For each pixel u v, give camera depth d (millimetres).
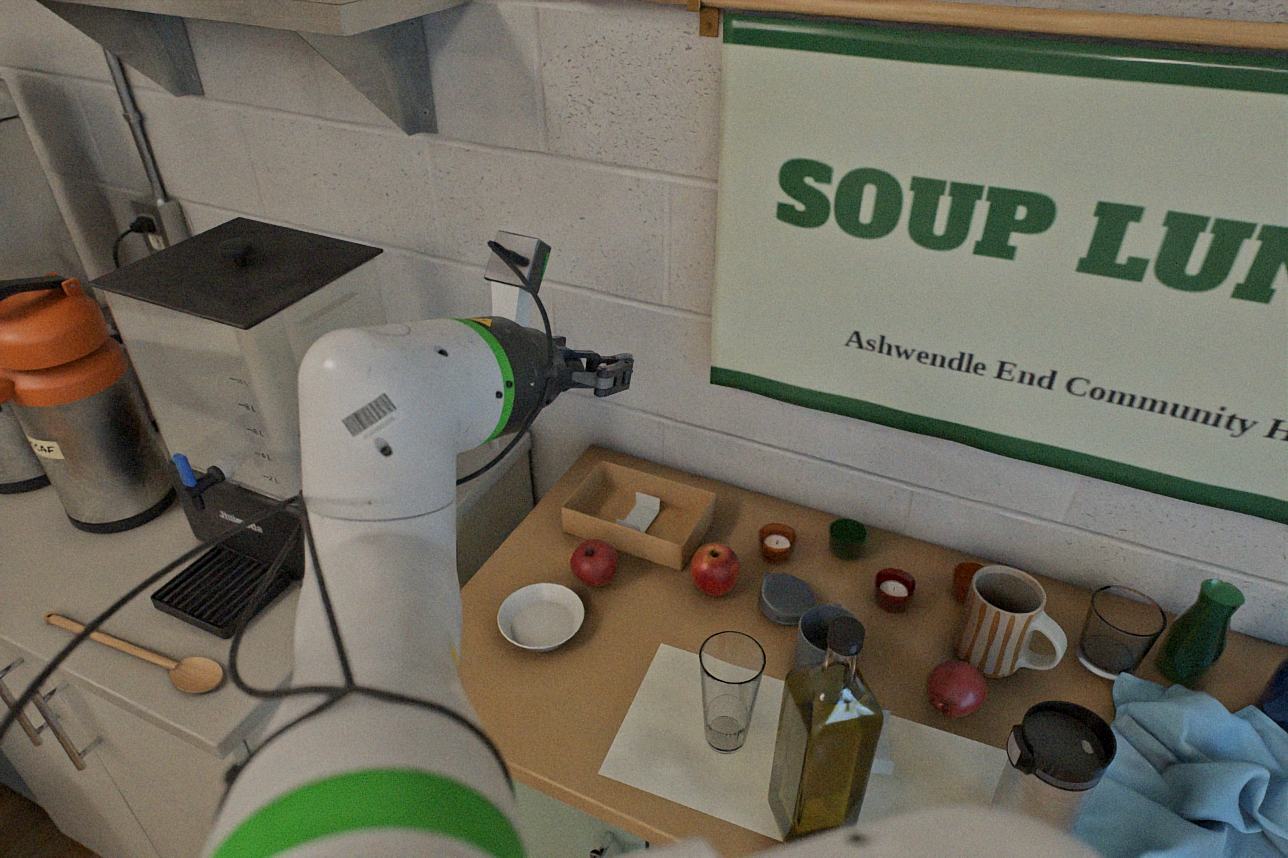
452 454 604
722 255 1152
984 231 988
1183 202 887
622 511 1347
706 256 1205
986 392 1090
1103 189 912
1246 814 941
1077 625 1162
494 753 375
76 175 1735
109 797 1438
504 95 1209
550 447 1553
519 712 1050
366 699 359
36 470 1384
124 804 1420
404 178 1368
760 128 1040
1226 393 965
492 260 702
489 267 702
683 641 1139
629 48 1094
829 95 983
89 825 1613
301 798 297
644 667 1104
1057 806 793
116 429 1242
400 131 1322
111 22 1323
